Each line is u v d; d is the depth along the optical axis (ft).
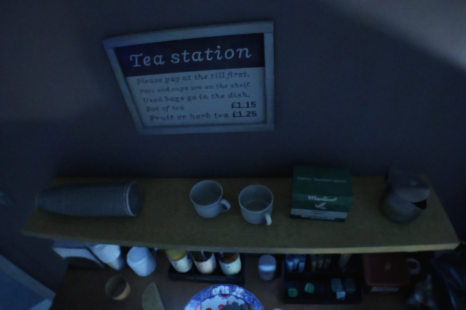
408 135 2.022
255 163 2.396
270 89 1.822
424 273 2.975
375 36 1.555
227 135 2.210
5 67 1.947
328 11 1.495
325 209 1.983
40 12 1.635
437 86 1.715
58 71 1.939
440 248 1.825
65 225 2.330
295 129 2.102
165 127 2.157
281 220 2.142
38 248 4.403
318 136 2.125
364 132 2.051
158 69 1.832
